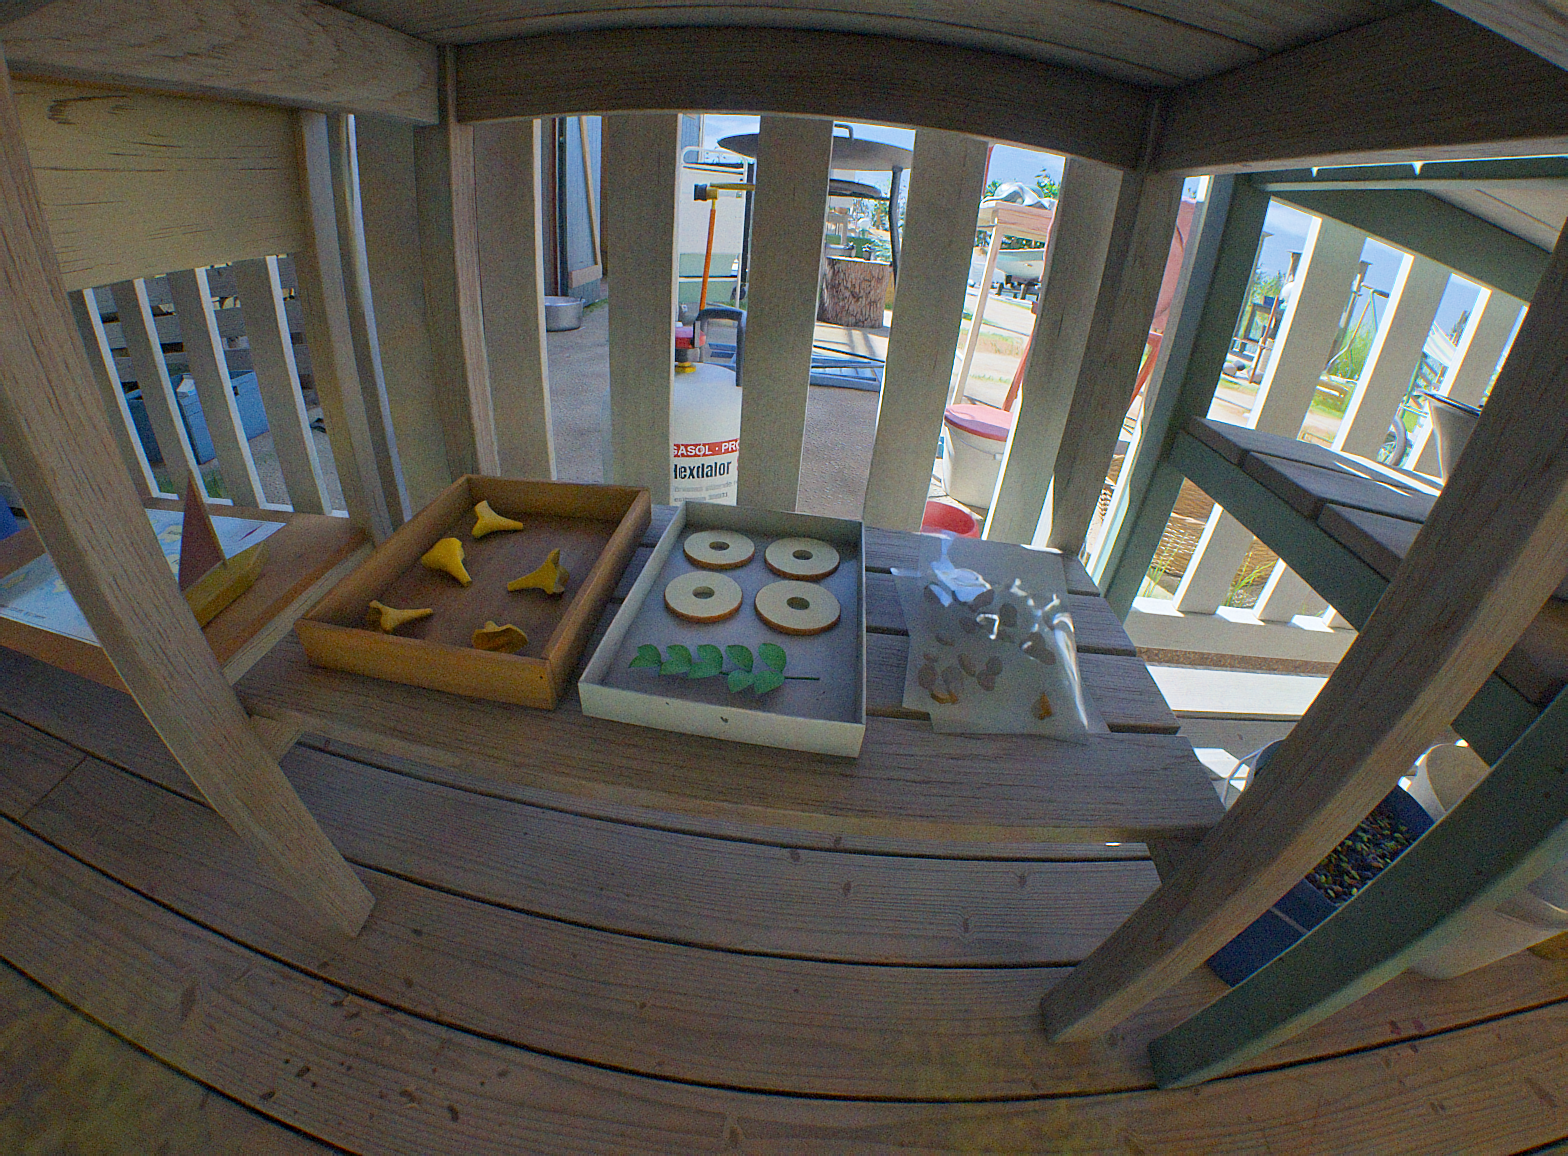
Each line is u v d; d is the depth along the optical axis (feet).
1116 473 4.295
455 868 1.650
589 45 1.308
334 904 1.301
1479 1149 0.809
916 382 1.993
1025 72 1.254
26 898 1.134
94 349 2.113
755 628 1.439
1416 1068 1.031
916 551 1.855
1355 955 0.744
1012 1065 1.249
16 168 0.442
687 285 9.585
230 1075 0.967
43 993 0.947
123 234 1.007
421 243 1.602
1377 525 0.983
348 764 1.919
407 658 1.121
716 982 1.451
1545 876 1.147
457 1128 1.018
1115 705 1.282
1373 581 0.911
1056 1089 1.181
